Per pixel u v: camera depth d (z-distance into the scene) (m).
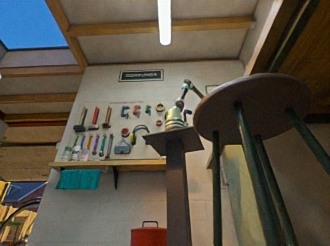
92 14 2.190
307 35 0.603
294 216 0.744
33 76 2.808
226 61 2.555
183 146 1.190
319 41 0.621
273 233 0.275
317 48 0.643
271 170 0.540
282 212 0.493
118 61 2.755
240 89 0.424
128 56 2.681
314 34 0.600
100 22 2.269
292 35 0.561
